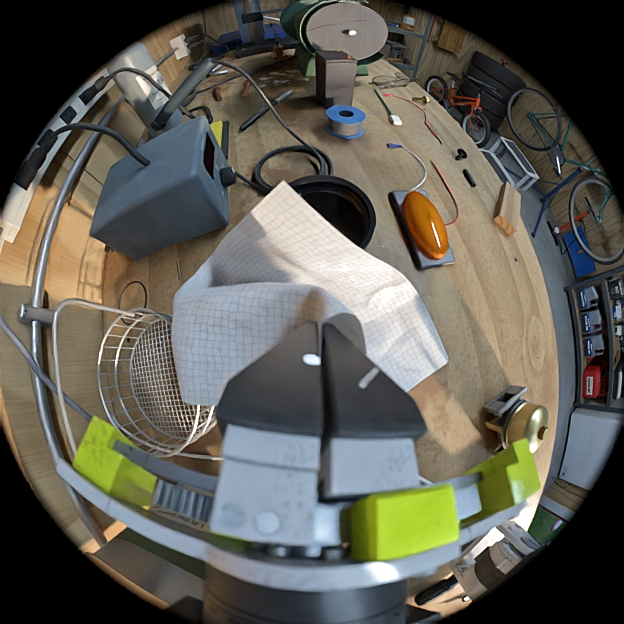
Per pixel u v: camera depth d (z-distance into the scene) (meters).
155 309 0.219
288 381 0.061
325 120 0.251
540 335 0.200
